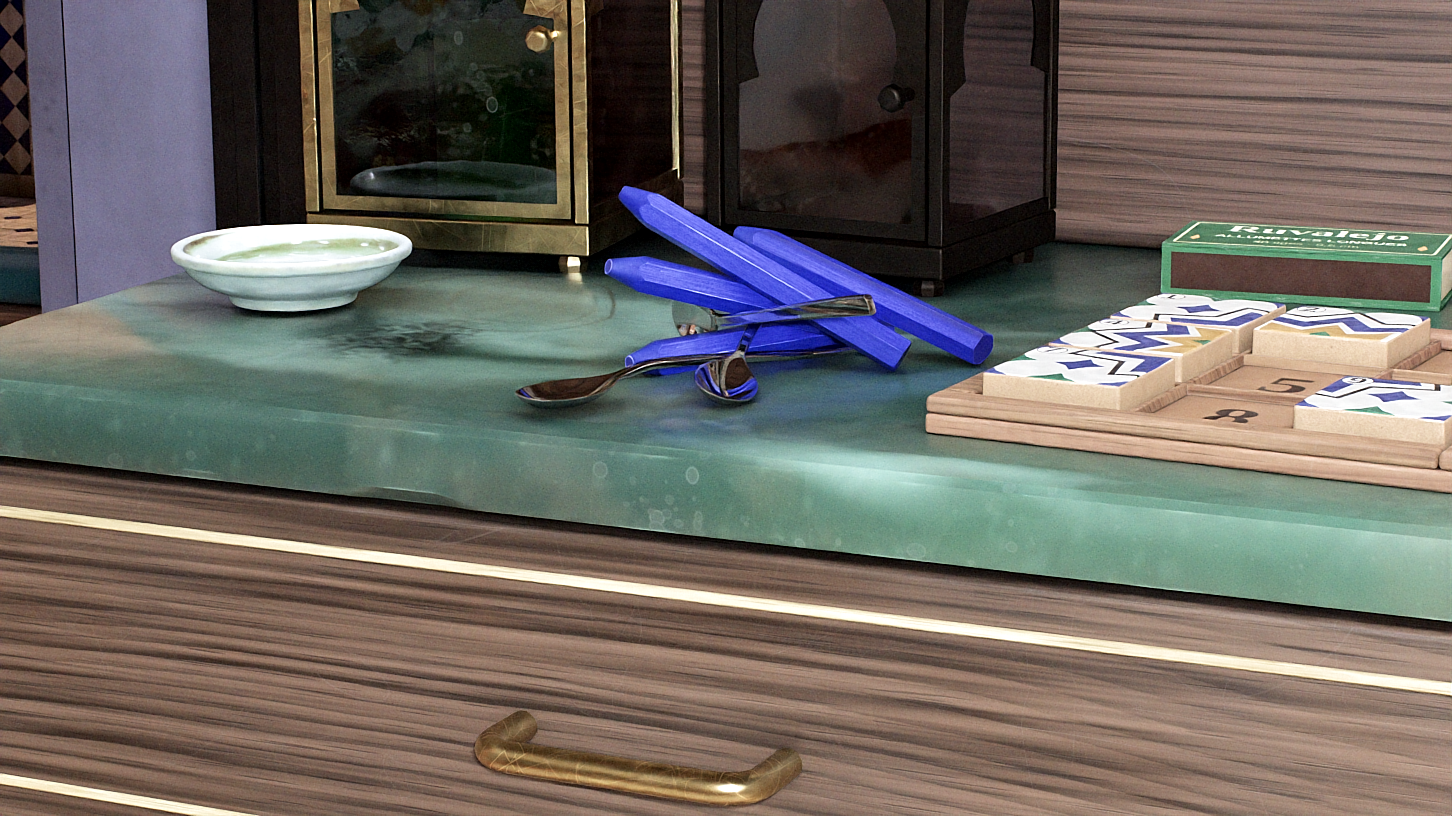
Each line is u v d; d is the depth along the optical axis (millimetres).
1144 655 1044
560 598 1133
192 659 1205
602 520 1115
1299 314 1207
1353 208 1410
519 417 1144
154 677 1214
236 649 1196
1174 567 1030
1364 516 1007
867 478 1071
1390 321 1194
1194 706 1041
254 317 1321
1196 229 1374
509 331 1290
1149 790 1054
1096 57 1445
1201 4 1420
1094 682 1054
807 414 1145
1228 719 1037
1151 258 1433
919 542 1066
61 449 1206
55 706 1237
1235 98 1422
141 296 1367
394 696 1171
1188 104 1432
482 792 1163
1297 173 1417
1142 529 1032
